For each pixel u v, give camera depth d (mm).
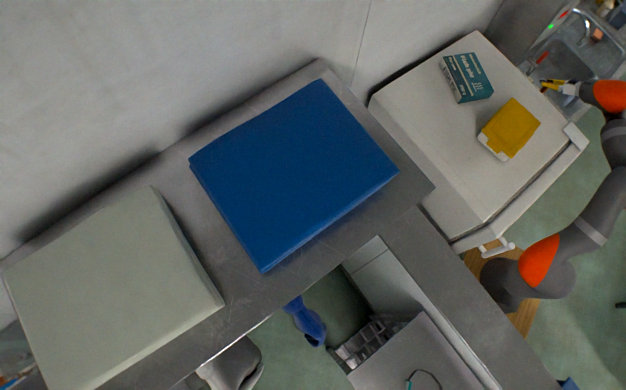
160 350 609
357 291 2352
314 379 2162
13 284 535
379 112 1200
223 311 639
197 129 766
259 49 682
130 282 553
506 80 1235
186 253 581
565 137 1169
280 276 667
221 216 699
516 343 1104
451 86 1192
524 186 1113
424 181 747
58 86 453
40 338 512
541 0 1190
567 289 1205
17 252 647
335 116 700
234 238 686
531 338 2298
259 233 612
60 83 451
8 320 845
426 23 1066
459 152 1123
